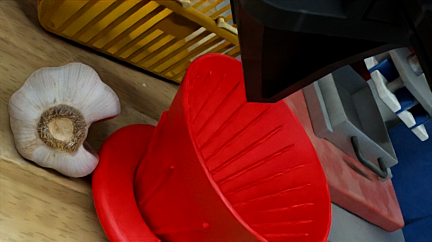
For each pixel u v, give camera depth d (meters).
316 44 0.136
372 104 0.844
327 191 0.272
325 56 0.134
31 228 0.218
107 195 0.238
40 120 0.215
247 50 0.120
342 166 0.681
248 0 0.083
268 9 0.081
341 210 0.691
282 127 0.290
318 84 0.717
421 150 1.171
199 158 0.195
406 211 1.131
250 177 0.291
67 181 0.251
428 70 0.073
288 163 0.287
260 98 0.162
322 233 0.245
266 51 0.138
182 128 0.204
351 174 0.693
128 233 0.235
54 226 0.230
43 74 0.222
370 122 0.831
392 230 0.785
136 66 0.341
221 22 0.296
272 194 0.281
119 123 0.308
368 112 0.843
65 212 0.240
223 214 0.197
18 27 0.279
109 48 0.334
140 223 0.245
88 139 0.280
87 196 0.257
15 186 0.224
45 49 0.288
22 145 0.221
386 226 0.767
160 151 0.228
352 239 0.671
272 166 0.289
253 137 0.292
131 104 0.327
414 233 1.001
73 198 0.249
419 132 0.713
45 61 0.285
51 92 0.218
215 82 0.267
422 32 0.074
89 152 0.232
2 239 0.203
